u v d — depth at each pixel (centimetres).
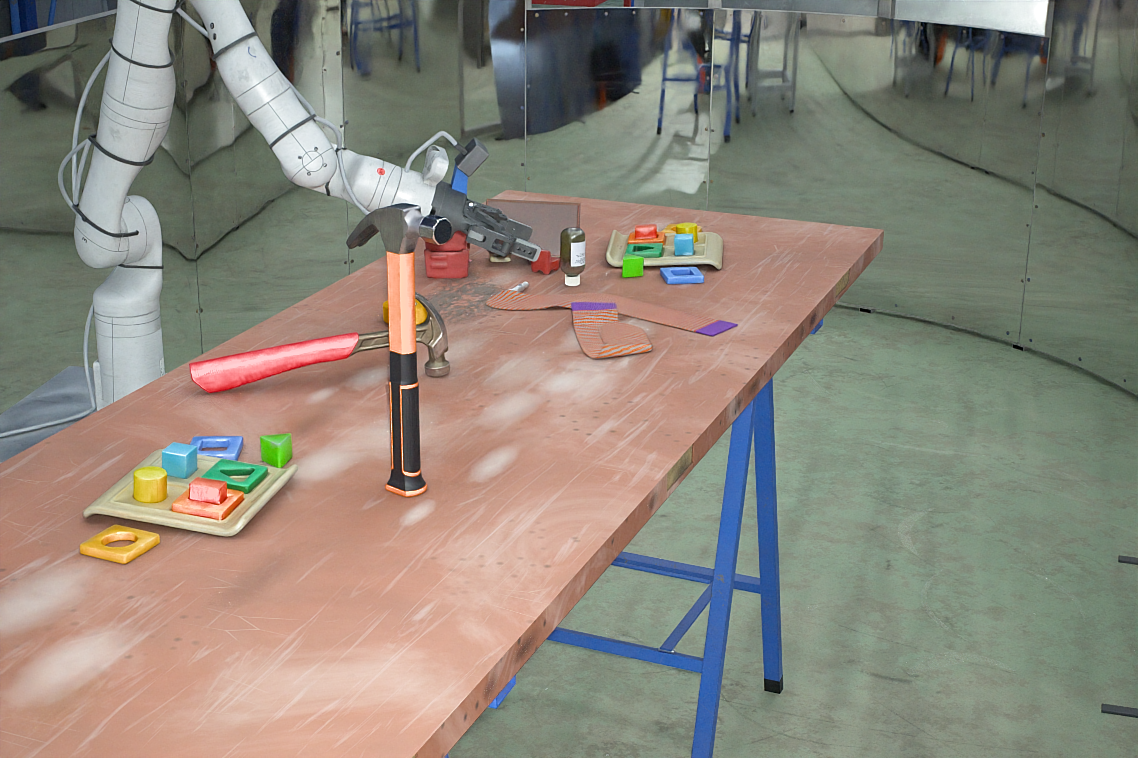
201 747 145.0
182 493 190.7
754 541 382.4
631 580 363.9
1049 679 326.4
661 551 377.2
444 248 272.7
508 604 169.8
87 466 201.4
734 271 279.5
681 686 322.7
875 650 336.4
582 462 203.9
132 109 228.3
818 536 385.1
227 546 181.6
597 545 182.6
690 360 238.4
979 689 322.7
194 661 158.6
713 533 386.1
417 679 155.9
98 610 167.8
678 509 398.2
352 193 229.2
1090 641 340.5
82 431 211.7
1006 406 463.1
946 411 459.2
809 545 380.7
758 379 235.6
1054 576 367.4
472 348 242.4
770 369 241.2
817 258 287.2
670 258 280.7
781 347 245.5
